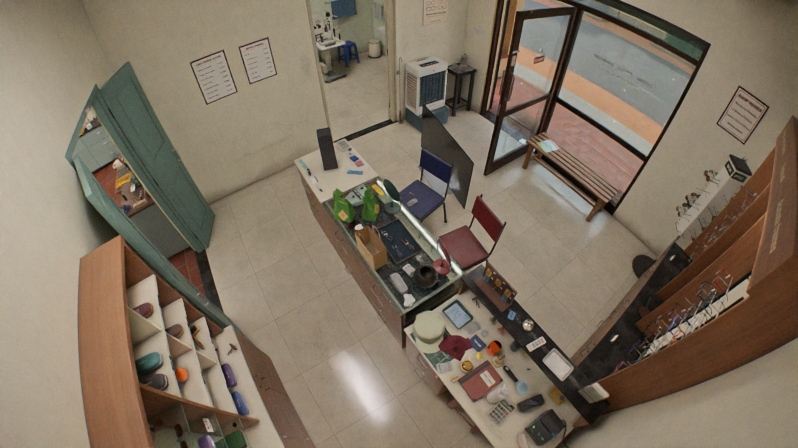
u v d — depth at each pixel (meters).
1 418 0.306
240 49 2.789
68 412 0.553
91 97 1.551
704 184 2.416
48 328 0.642
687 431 0.753
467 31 4.280
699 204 2.262
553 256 3.275
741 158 1.985
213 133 3.212
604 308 2.856
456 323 2.059
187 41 2.414
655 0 2.047
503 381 1.806
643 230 3.289
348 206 2.337
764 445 0.384
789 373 0.474
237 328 2.601
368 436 2.199
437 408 2.347
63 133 1.113
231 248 3.339
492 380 1.799
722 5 1.565
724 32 1.668
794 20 1.091
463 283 2.066
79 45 1.461
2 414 0.315
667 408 1.016
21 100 0.772
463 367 1.867
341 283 3.095
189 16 2.273
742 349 0.734
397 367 2.575
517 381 1.766
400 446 2.150
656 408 1.104
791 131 1.065
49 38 1.045
